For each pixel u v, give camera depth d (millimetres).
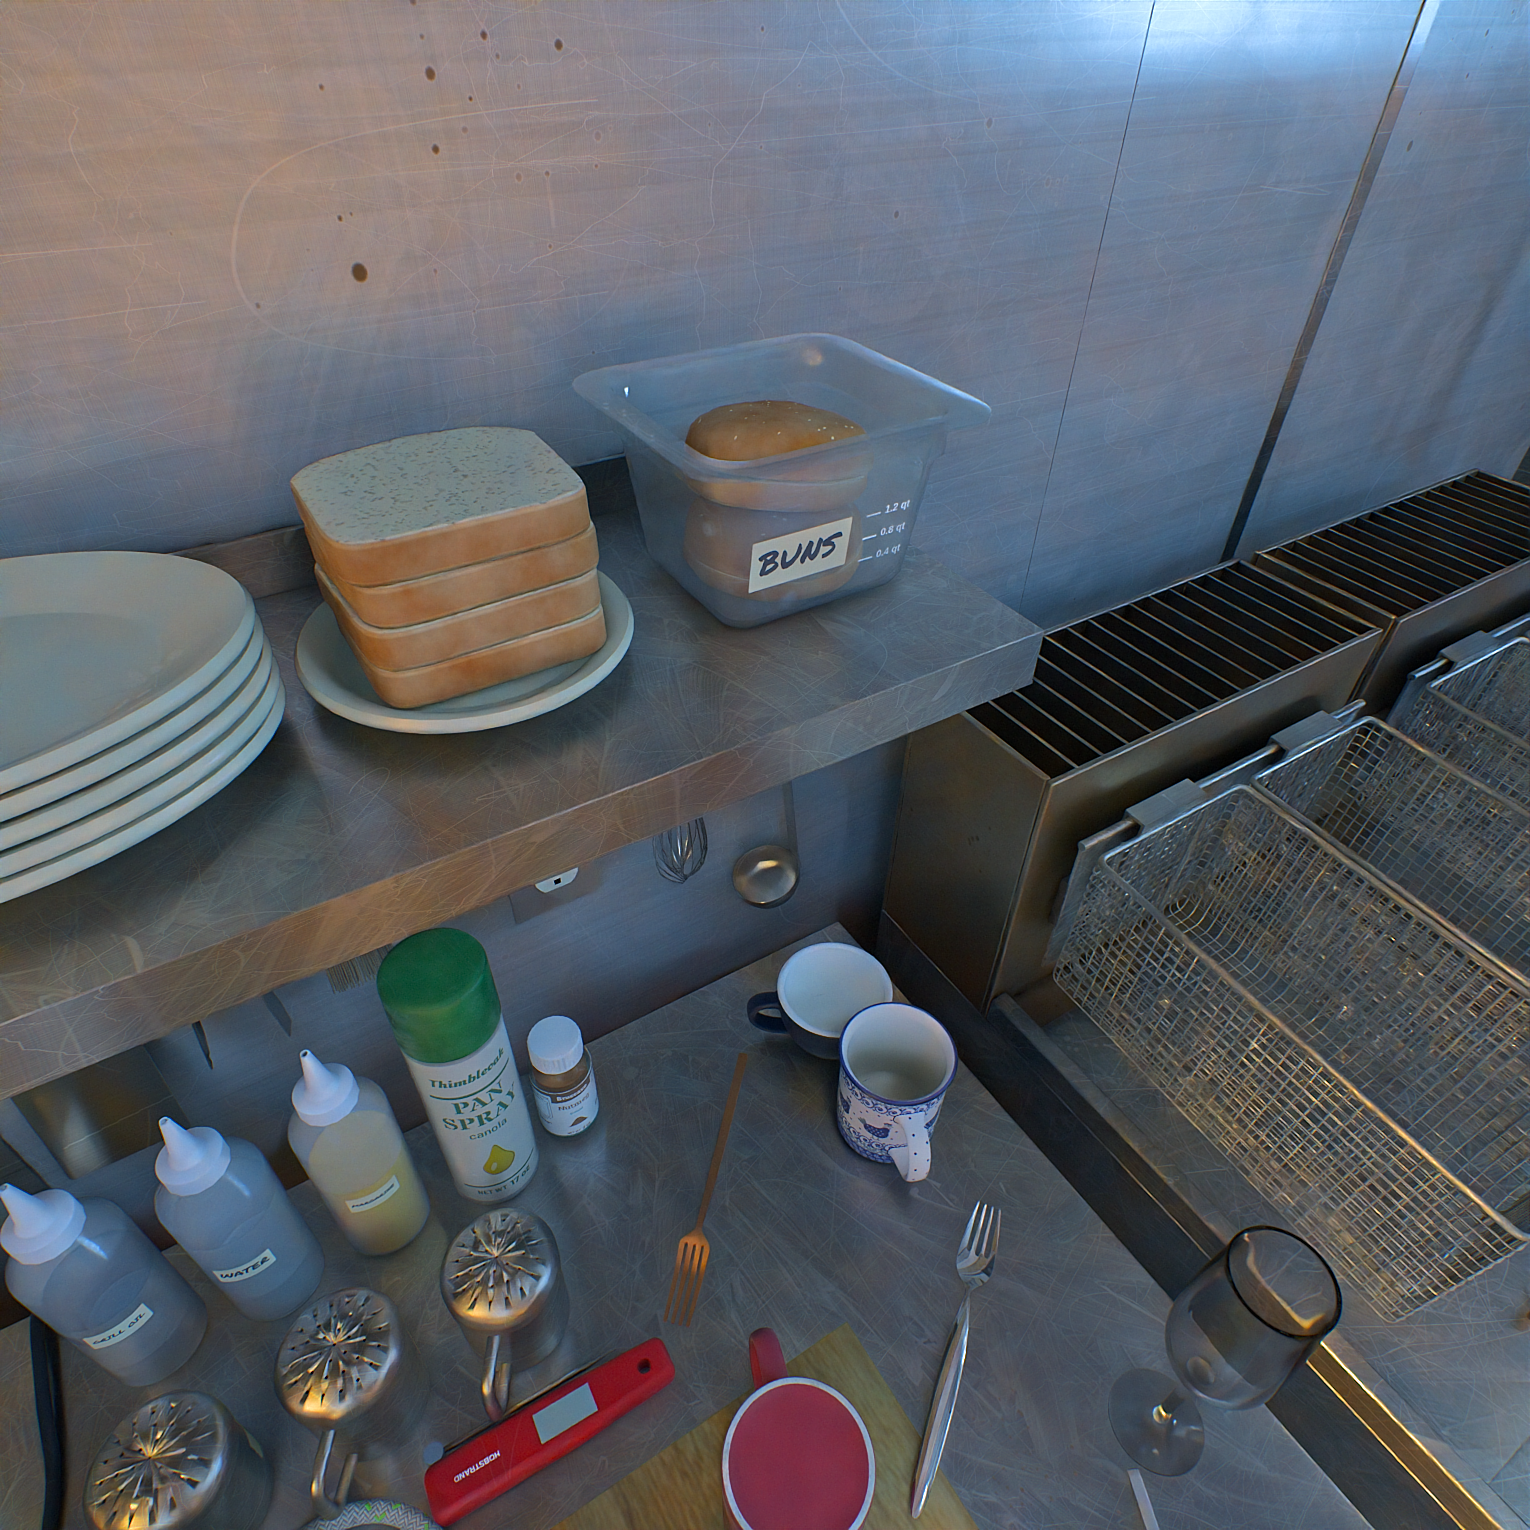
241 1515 535
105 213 410
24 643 400
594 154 498
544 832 407
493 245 497
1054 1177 723
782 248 583
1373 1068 799
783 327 614
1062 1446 594
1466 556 946
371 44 425
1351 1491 650
